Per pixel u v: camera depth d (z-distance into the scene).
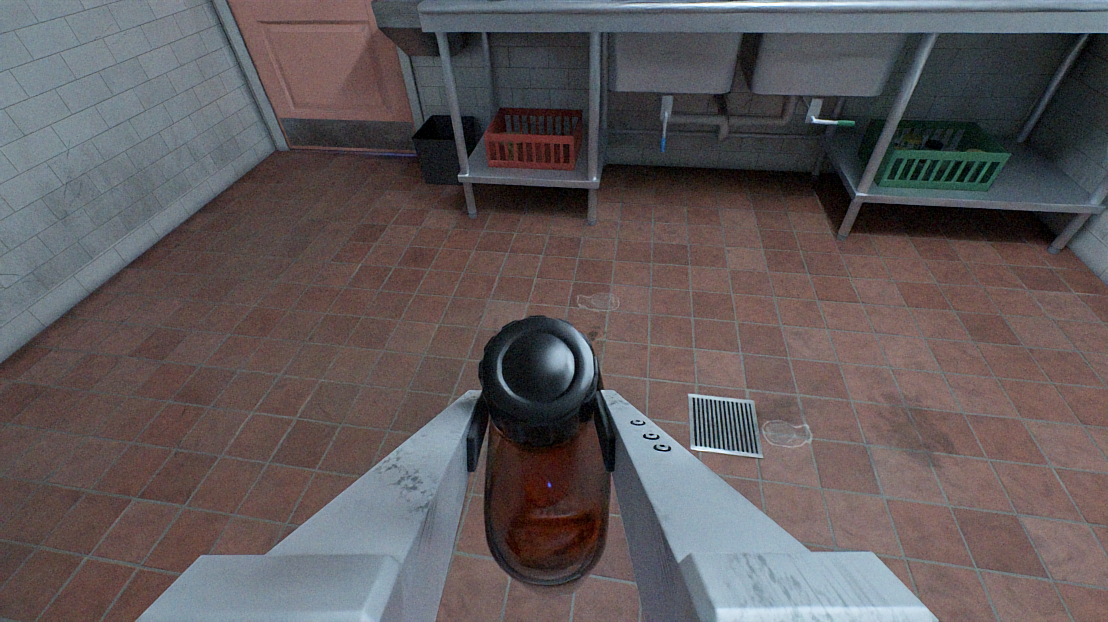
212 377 1.688
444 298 1.944
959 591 1.122
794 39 1.669
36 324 1.876
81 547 1.276
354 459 1.434
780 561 0.060
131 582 1.208
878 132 2.020
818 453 1.389
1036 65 2.094
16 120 1.763
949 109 2.262
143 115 2.211
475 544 1.243
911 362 1.616
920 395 1.519
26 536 1.303
